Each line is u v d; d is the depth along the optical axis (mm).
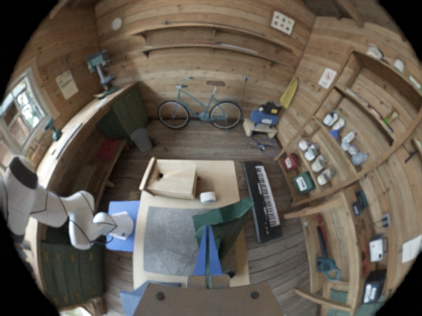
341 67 379
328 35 398
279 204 1192
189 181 458
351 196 419
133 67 1022
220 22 728
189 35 845
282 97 1572
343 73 494
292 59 1065
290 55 1018
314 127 1092
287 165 1371
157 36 763
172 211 478
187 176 471
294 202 1108
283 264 725
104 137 1202
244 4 495
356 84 396
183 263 332
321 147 1002
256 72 1327
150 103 1614
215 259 81
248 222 1038
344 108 624
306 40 741
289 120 1583
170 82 1375
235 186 613
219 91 1601
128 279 435
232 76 1393
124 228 390
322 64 714
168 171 472
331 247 582
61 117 382
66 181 494
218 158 1534
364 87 319
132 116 1310
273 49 993
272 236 882
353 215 327
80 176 636
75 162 660
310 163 982
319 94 917
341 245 473
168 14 543
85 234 147
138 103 1409
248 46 1001
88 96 724
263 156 1672
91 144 909
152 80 1283
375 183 313
